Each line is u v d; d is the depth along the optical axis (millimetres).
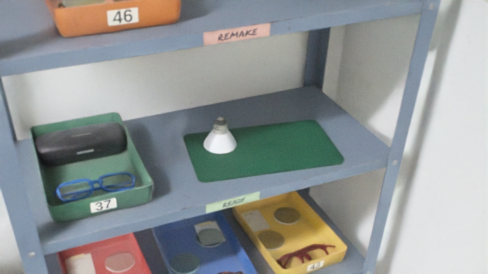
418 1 859
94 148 994
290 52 1244
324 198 1544
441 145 1060
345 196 1435
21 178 754
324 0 852
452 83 997
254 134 1095
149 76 1139
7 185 752
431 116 1067
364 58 1224
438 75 1025
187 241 1280
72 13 692
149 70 1131
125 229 884
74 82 1082
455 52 974
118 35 726
